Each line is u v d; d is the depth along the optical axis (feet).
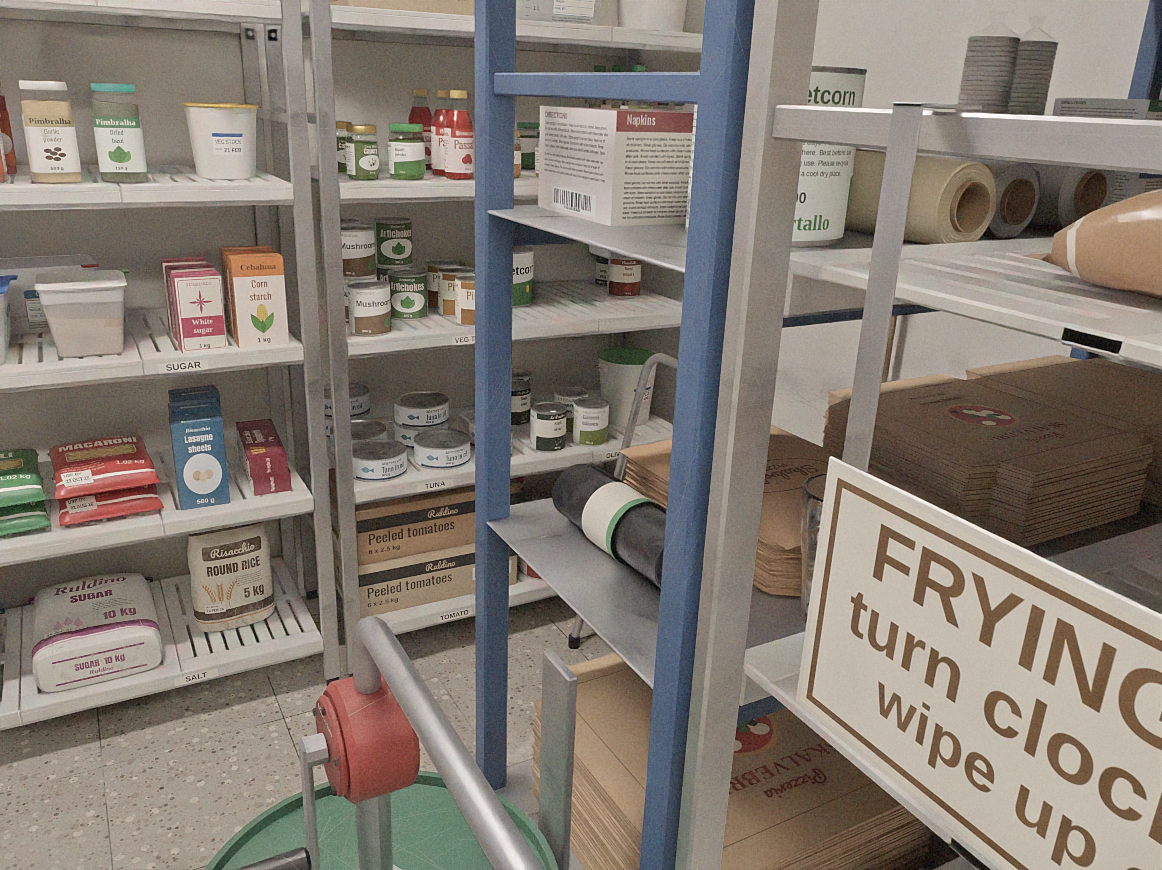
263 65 7.773
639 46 7.532
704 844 2.713
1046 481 3.649
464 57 8.553
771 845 3.325
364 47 8.110
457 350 9.459
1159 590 3.034
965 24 6.053
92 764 7.070
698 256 2.271
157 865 6.184
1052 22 5.537
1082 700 1.444
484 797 1.976
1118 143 1.370
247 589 7.909
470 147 7.232
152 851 6.294
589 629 9.105
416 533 8.147
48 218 7.382
